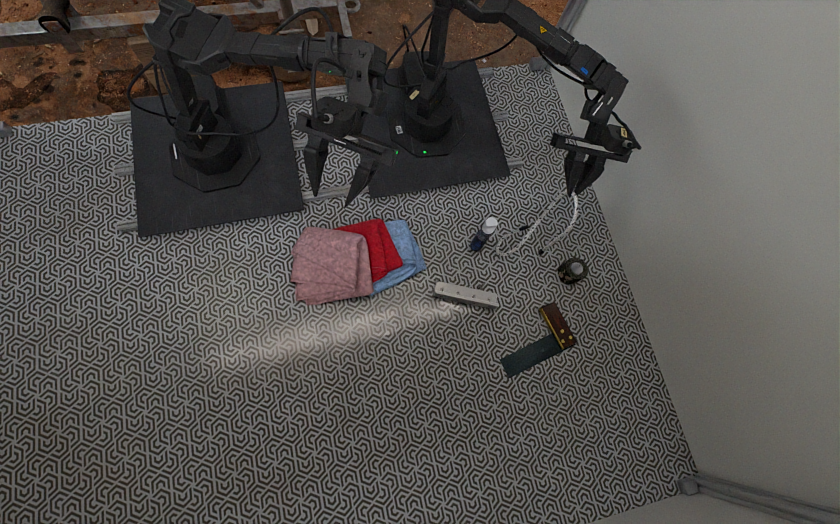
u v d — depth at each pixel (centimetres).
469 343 101.9
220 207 102.3
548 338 103.5
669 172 90.0
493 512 92.0
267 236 104.2
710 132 78.6
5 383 89.3
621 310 108.4
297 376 95.7
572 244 112.2
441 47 89.1
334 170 111.1
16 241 97.7
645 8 87.9
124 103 194.8
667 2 82.4
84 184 103.1
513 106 122.8
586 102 79.2
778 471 78.3
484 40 227.0
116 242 100.0
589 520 93.6
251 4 174.3
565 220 114.0
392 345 99.9
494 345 102.4
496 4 72.3
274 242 104.0
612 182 109.1
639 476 97.3
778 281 71.4
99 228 100.5
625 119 100.0
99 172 104.4
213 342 95.9
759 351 77.4
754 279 75.6
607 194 112.1
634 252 106.0
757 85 68.6
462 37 226.0
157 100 108.6
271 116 110.7
